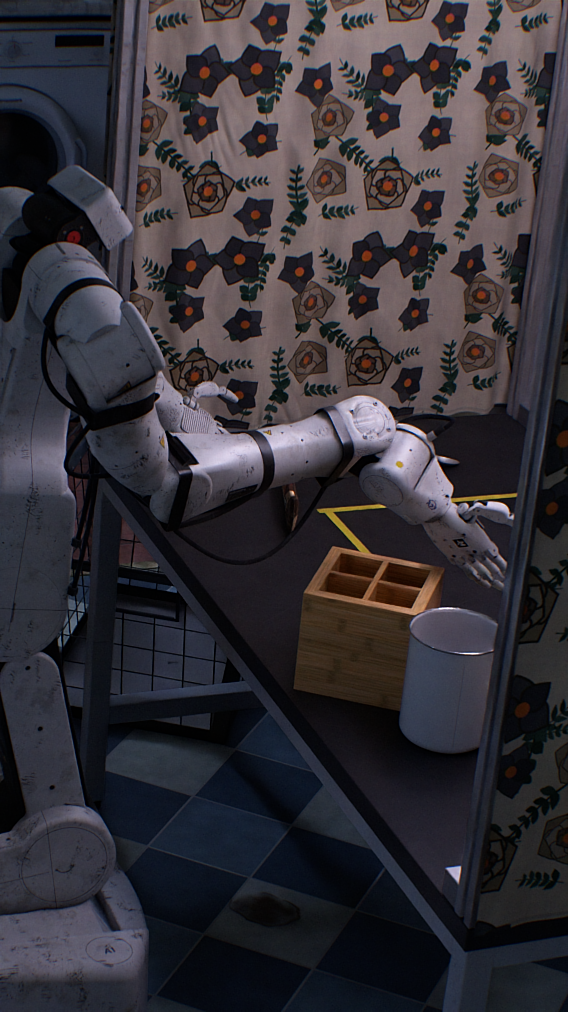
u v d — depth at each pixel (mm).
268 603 3439
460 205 3996
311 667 3185
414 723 3071
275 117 3791
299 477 3071
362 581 3195
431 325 4100
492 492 3877
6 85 6212
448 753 3073
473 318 4117
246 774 4392
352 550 3273
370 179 3919
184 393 3966
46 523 3008
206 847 4152
